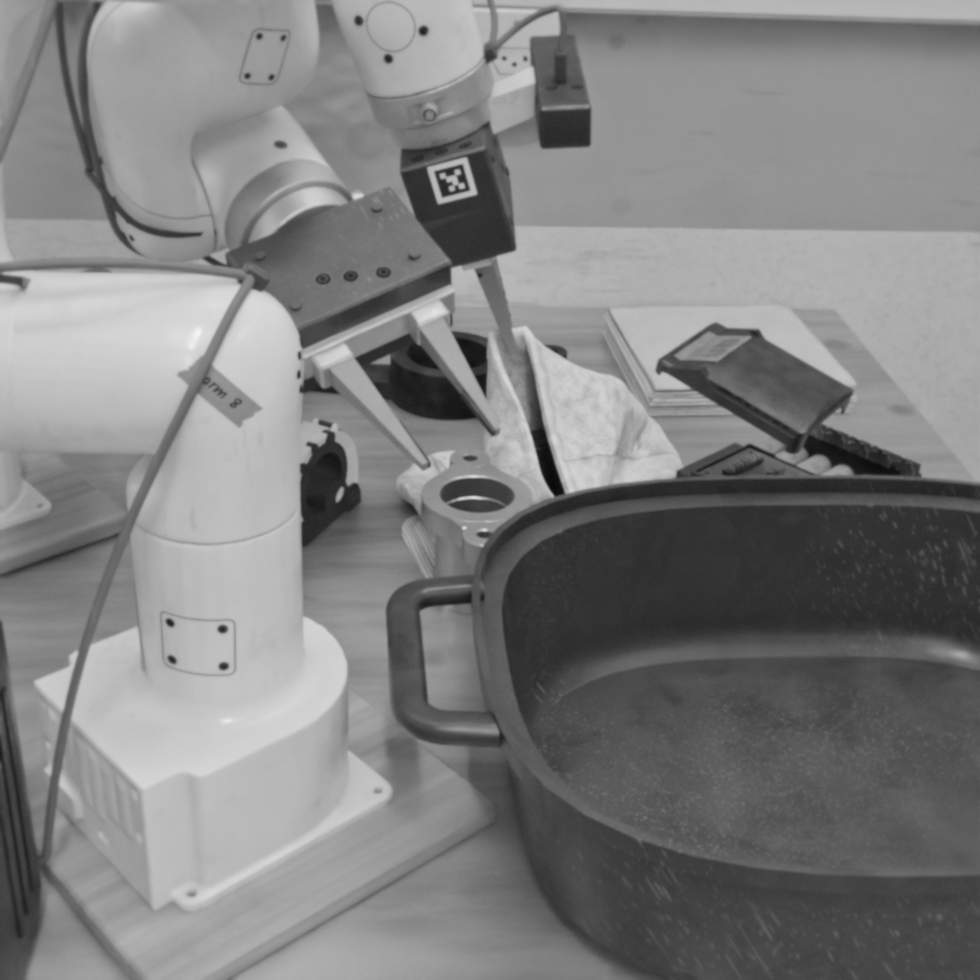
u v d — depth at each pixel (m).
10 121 0.567
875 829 0.748
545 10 0.823
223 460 0.605
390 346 0.794
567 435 0.958
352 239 0.779
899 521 0.865
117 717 0.670
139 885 0.667
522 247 1.384
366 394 0.742
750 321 1.317
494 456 0.948
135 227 0.790
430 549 0.980
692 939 0.616
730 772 0.783
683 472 1.009
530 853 0.691
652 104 1.328
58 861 0.688
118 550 0.607
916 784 0.782
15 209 1.316
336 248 0.774
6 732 0.601
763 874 0.565
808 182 1.382
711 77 1.321
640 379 1.209
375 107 0.844
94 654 0.713
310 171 0.798
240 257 0.770
